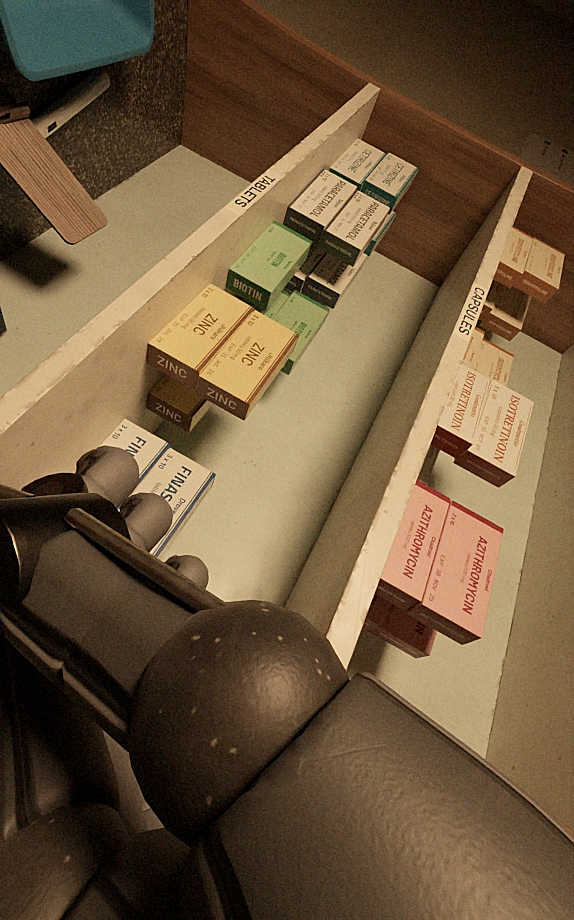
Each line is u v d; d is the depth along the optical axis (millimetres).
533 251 672
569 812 373
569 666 440
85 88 599
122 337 366
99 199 739
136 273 682
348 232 581
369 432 637
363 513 370
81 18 554
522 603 560
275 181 498
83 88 598
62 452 376
